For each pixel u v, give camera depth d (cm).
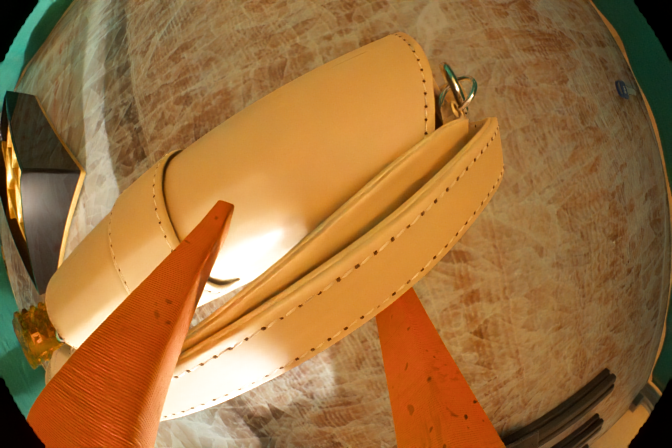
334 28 20.6
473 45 19.8
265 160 7.6
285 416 24.0
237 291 23.1
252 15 21.0
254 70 21.4
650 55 11.2
